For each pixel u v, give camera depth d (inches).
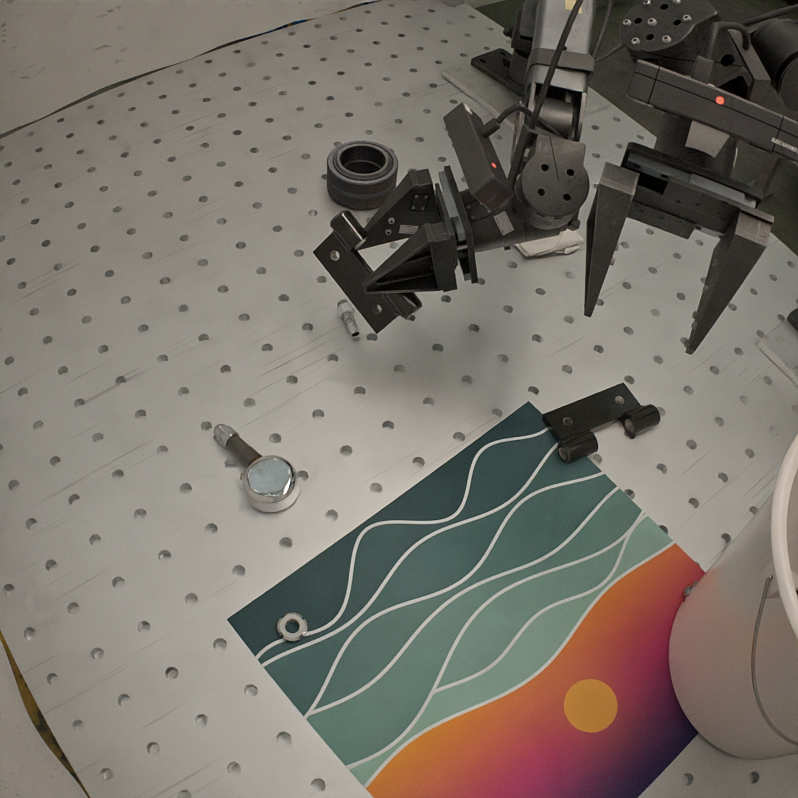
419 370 33.27
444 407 32.33
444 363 33.60
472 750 24.55
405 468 30.57
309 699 25.11
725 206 19.50
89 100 42.69
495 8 106.59
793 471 19.61
